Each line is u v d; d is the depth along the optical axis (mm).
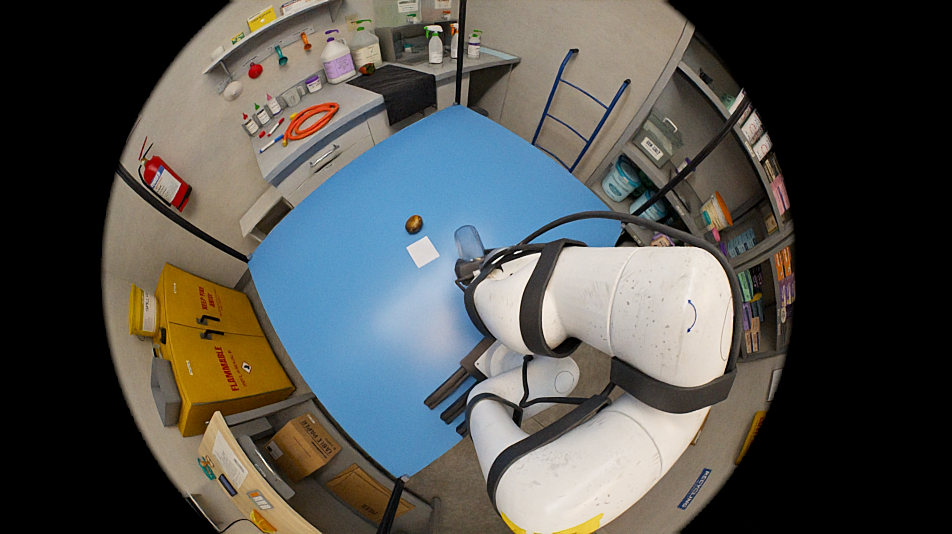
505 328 169
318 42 513
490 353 466
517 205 680
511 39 811
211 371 488
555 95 1012
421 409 495
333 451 798
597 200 707
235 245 1038
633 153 624
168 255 486
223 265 1010
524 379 237
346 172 722
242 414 449
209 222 739
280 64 453
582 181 1415
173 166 295
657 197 465
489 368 437
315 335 544
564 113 1082
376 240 635
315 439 774
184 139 279
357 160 741
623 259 99
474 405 199
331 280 595
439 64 737
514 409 217
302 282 591
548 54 766
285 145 578
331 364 521
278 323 547
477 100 1488
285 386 967
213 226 784
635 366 81
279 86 586
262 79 466
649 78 417
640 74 444
